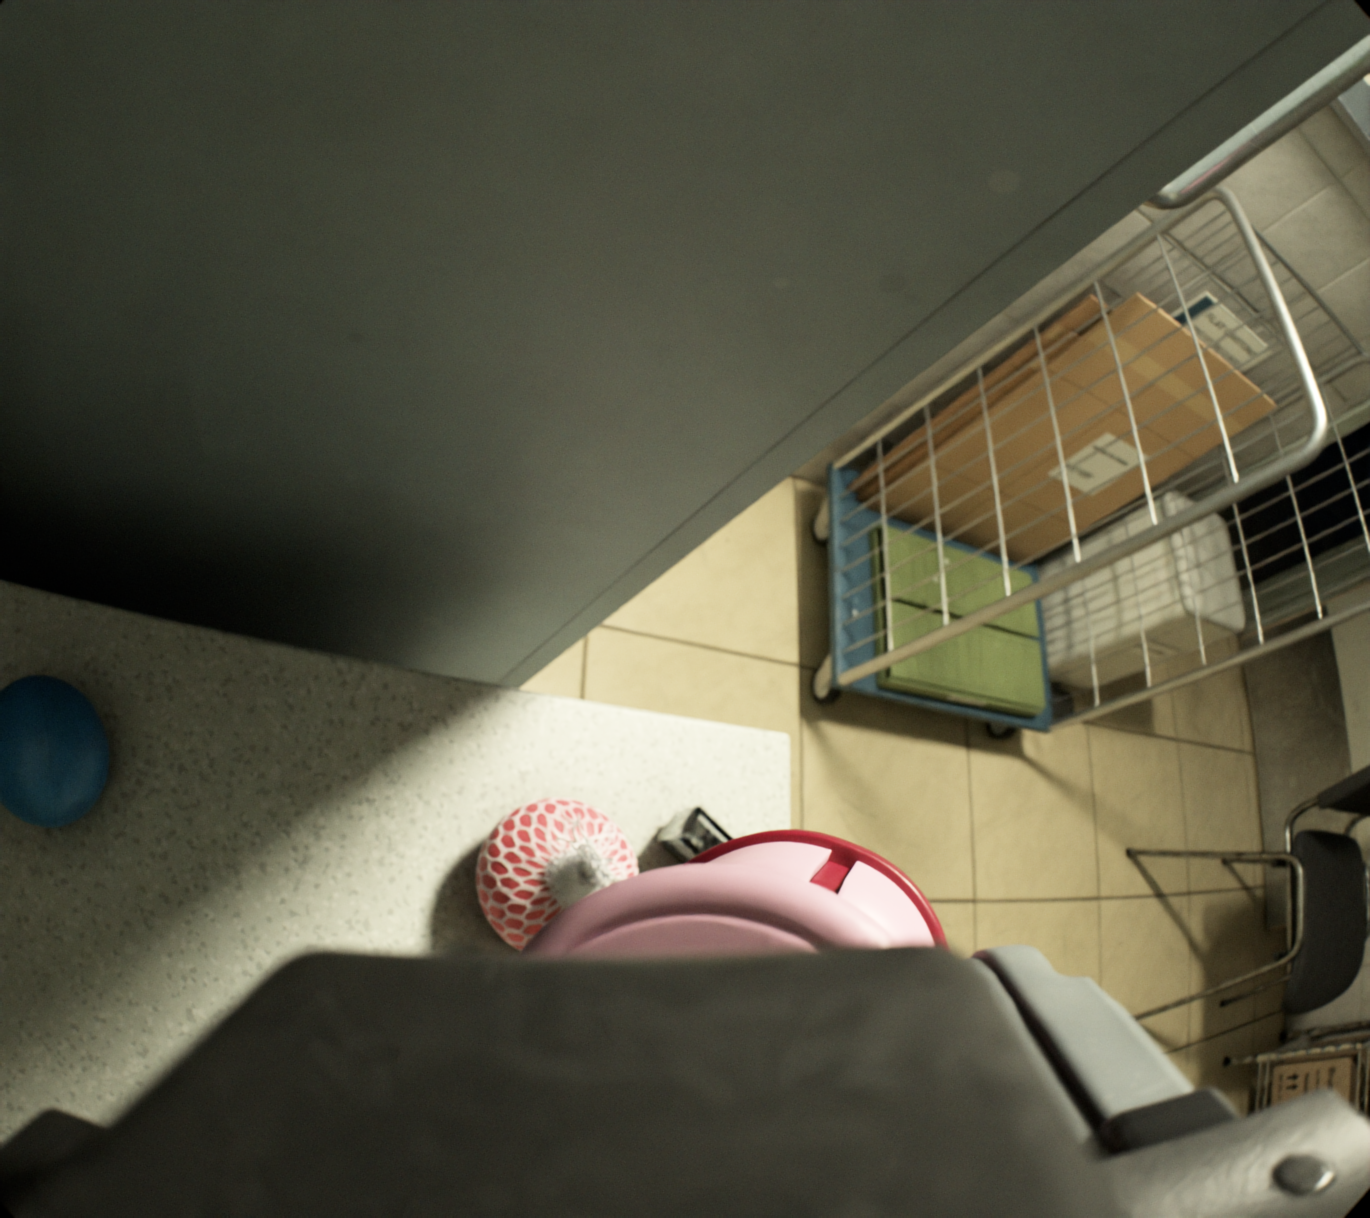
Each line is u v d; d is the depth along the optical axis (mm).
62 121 186
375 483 391
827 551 1815
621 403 334
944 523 1745
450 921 400
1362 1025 1859
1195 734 2269
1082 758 1992
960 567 1716
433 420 345
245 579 492
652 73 199
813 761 1634
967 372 1406
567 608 519
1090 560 1093
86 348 289
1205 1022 1953
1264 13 149
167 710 369
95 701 353
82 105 183
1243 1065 1996
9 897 302
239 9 167
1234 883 2178
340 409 337
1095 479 1587
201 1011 331
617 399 332
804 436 356
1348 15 142
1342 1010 1973
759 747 509
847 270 264
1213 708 2360
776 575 1734
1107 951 1844
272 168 221
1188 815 2145
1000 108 200
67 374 303
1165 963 1933
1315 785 2179
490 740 439
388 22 180
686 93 205
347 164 224
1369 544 1161
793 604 1730
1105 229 239
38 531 434
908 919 130
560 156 225
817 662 1711
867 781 1676
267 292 272
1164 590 1610
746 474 385
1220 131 193
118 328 281
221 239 246
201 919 346
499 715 446
